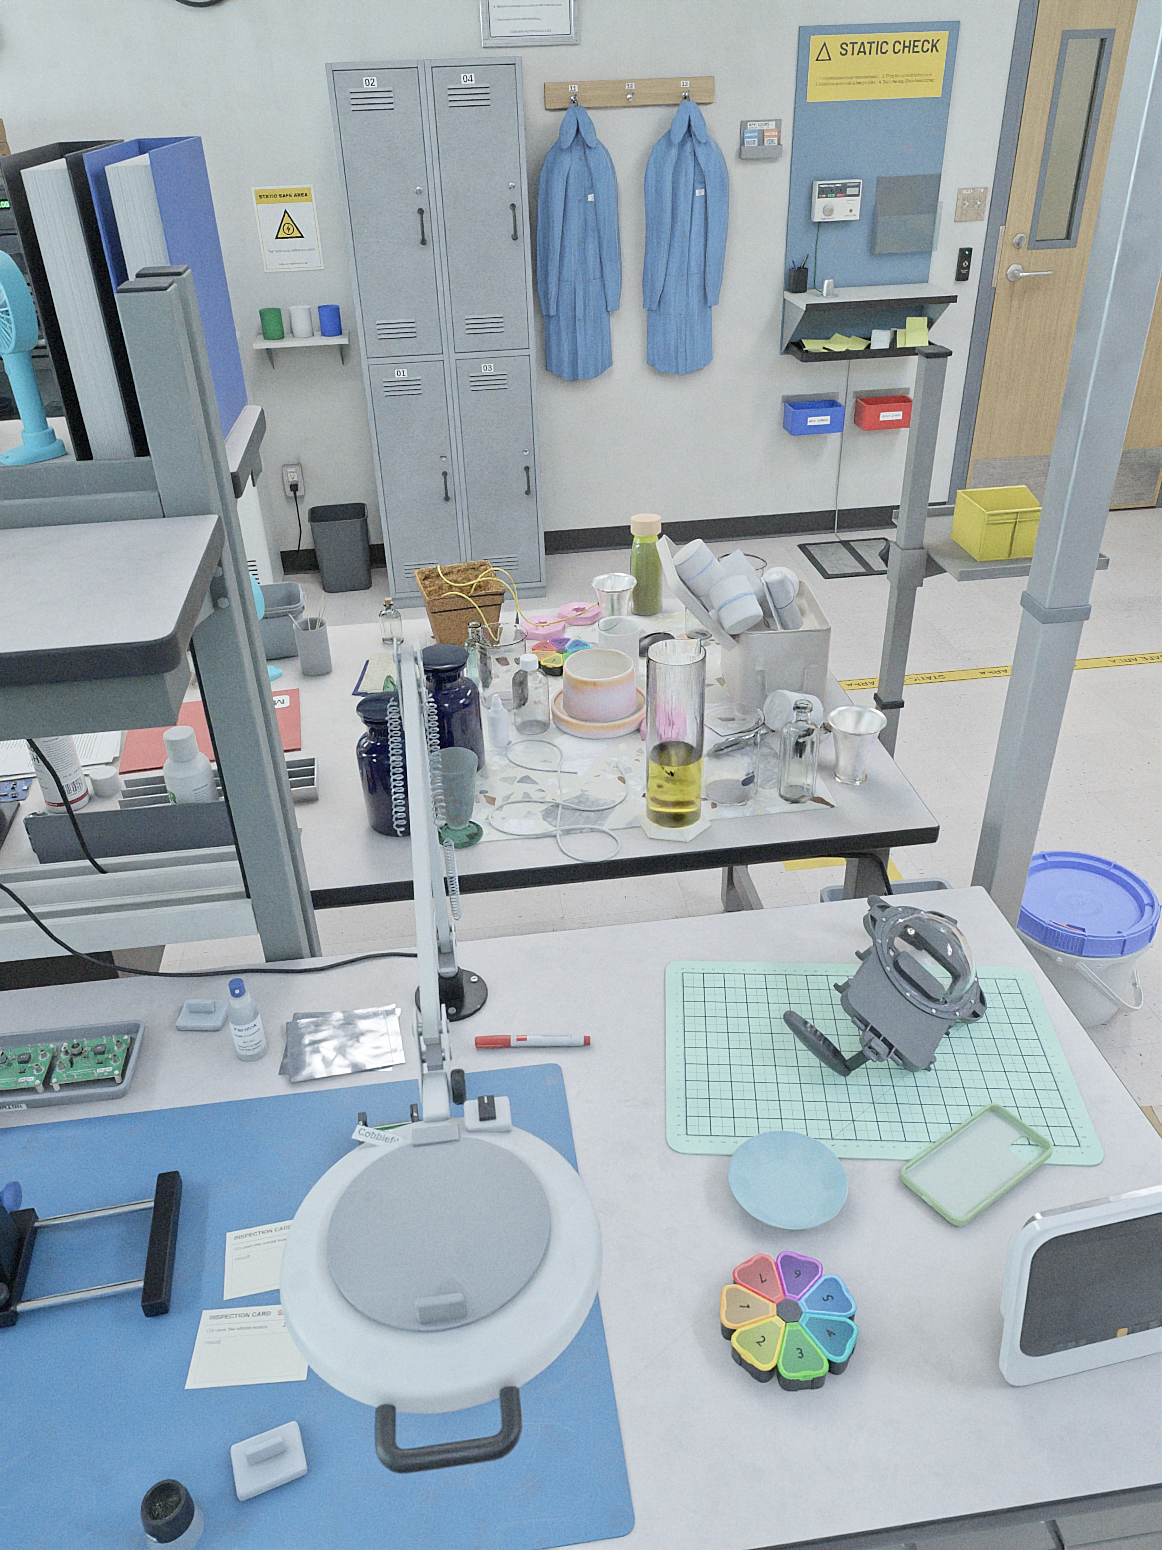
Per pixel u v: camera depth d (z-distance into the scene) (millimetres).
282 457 4532
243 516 4251
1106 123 4276
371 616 4388
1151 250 1201
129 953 2103
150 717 963
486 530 4311
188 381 1111
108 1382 1010
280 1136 1236
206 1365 1020
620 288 4331
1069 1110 1234
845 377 4656
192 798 1598
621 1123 1240
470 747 1811
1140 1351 998
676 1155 1202
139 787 1805
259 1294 1078
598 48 3953
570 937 1504
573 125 3976
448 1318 667
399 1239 715
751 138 4149
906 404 4613
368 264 3786
